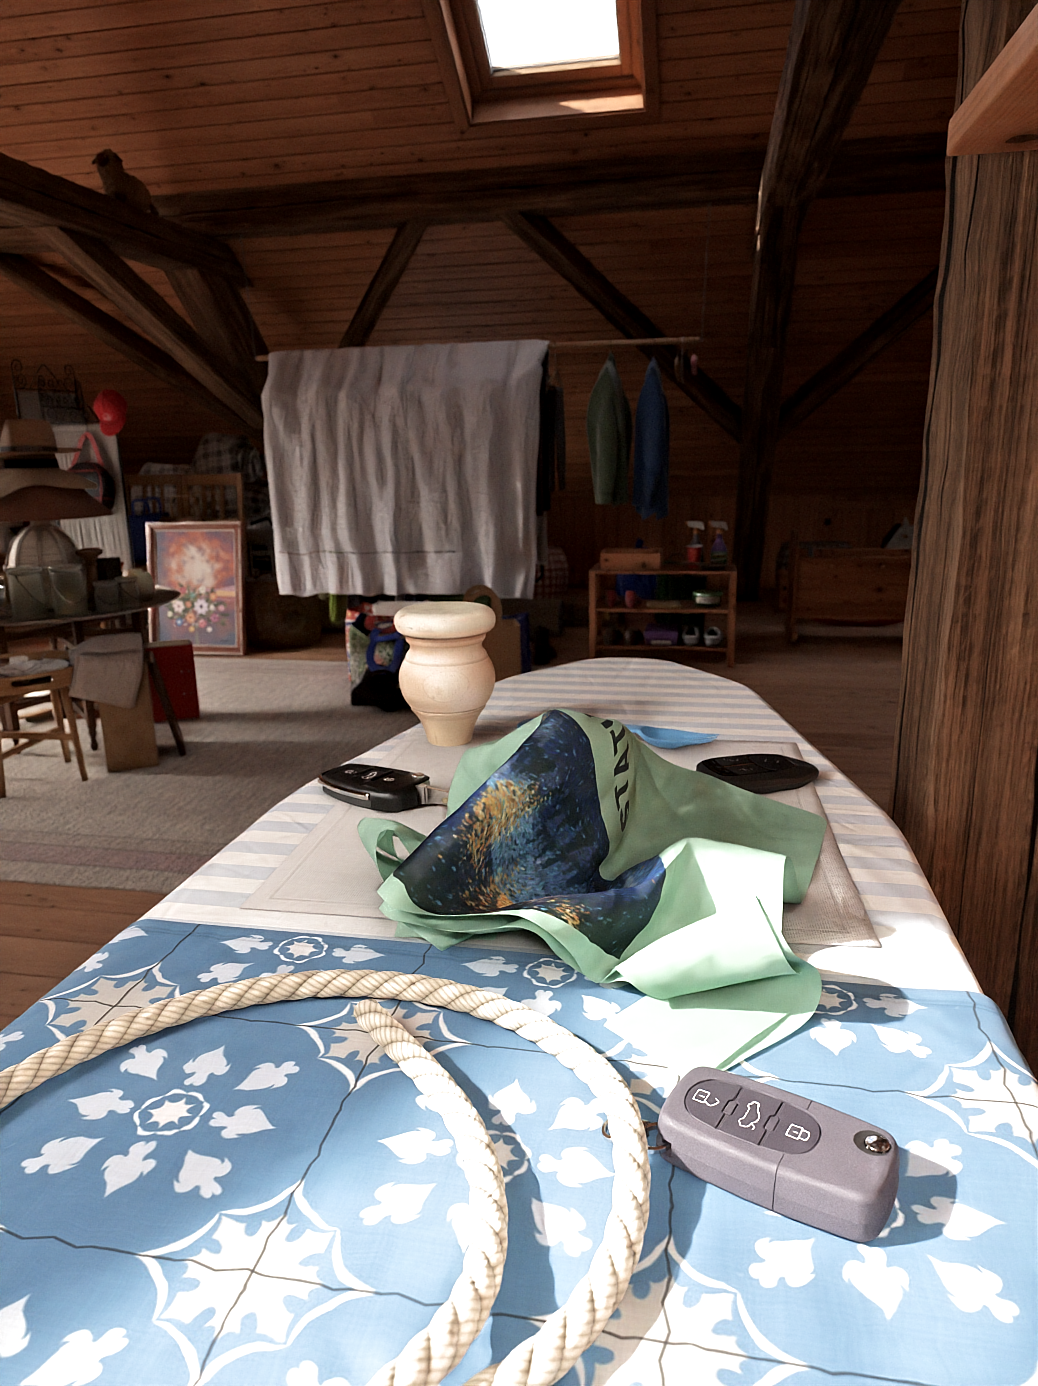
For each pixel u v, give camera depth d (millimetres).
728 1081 296
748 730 714
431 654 660
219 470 5905
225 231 4676
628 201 4280
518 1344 228
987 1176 276
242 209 4638
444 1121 298
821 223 4497
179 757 3459
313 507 4749
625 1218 250
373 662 4139
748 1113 282
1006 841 774
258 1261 253
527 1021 341
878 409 5847
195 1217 268
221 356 5183
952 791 772
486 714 771
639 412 4361
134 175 4583
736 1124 278
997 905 787
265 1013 365
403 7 3666
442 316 5374
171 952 411
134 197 4205
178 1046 345
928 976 382
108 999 376
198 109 4192
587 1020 356
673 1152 279
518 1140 295
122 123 4299
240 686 4488
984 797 767
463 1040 345
